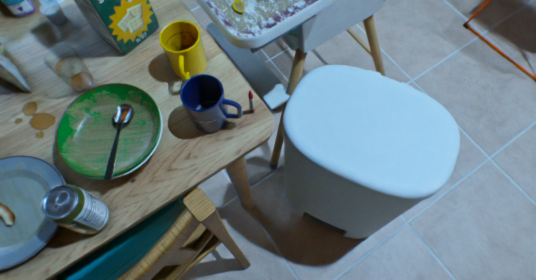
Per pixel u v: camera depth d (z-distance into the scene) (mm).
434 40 1800
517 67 1742
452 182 1515
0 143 749
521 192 1501
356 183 862
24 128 763
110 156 682
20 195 700
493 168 1541
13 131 760
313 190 1074
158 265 505
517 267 1386
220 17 836
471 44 1793
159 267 528
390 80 960
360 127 904
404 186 846
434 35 1812
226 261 1384
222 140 757
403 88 950
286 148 1000
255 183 1507
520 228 1444
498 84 1704
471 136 1598
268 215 1454
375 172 859
